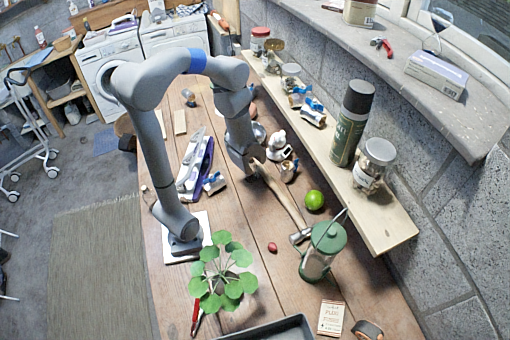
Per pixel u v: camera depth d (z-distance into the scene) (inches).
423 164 17.57
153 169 18.11
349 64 22.60
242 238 27.83
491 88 16.58
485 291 13.10
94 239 63.53
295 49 31.86
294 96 28.31
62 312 49.73
